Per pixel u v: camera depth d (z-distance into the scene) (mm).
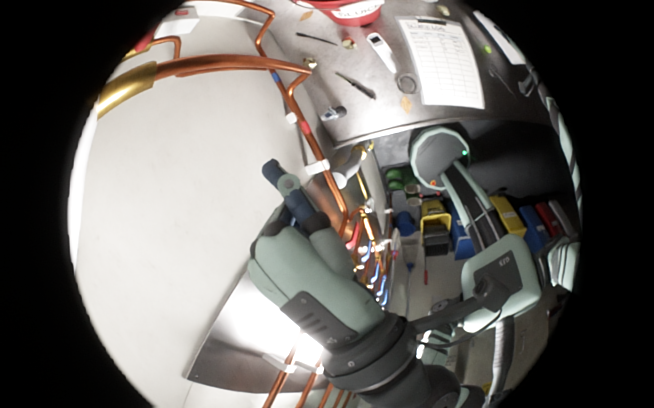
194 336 115
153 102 79
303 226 88
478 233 483
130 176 76
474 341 400
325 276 73
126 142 60
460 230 1003
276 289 78
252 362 169
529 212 578
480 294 55
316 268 74
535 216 501
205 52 119
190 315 123
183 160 144
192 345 106
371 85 344
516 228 629
